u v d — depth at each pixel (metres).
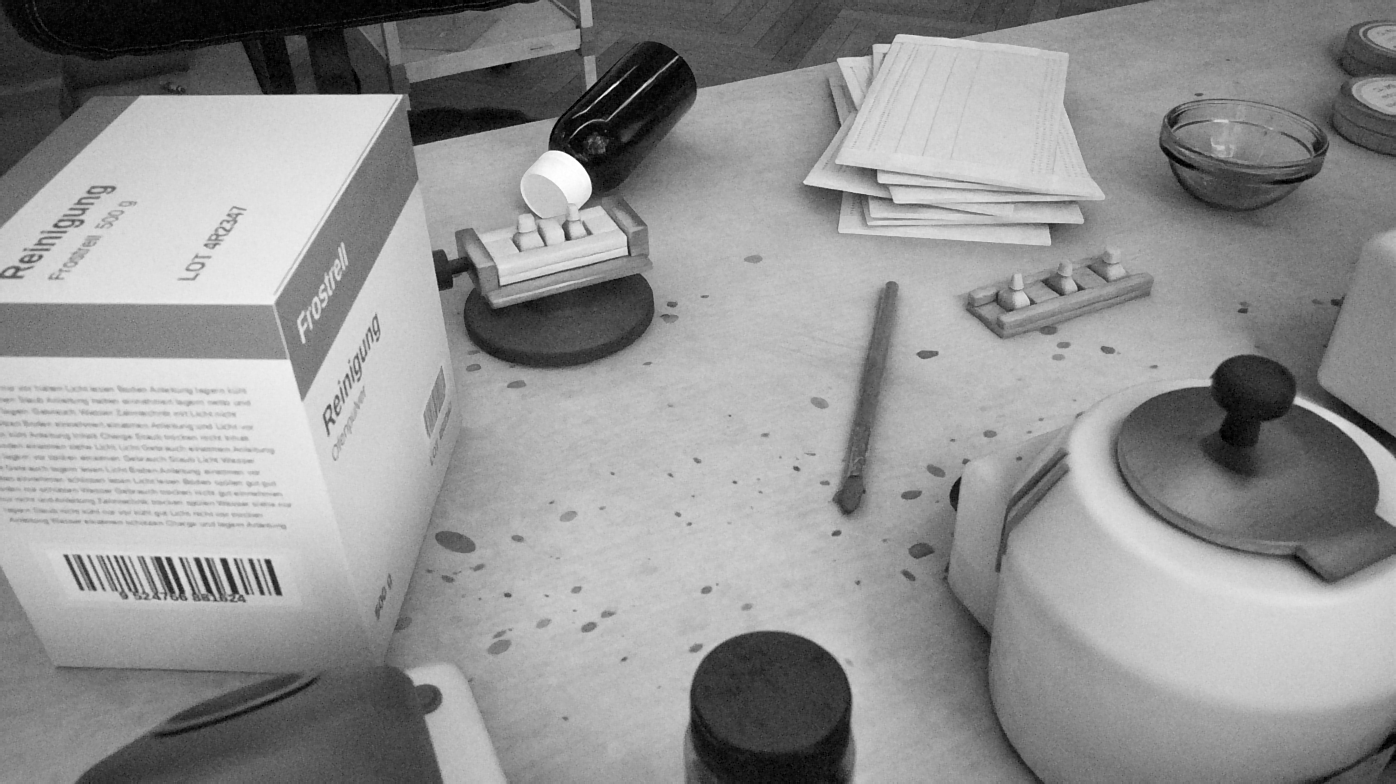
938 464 0.419
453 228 0.562
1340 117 0.627
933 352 0.473
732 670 0.220
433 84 2.823
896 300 0.496
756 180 0.597
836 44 2.989
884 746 0.324
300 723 0.195
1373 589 0.249
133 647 0.342
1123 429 0.285
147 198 0.309
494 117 1.204
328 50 1.277
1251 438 0.271
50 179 0.320
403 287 0.364
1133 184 0.588
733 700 0.214
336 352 0.307
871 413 0.432
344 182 0.314
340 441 0.311
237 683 0.345
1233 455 0.270
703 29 3.090
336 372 0.307
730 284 0.518
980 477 0.327
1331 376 0.431
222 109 0.355
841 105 0.652
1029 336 0.482
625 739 0.327
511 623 0.362
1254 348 0.473
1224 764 0.265
